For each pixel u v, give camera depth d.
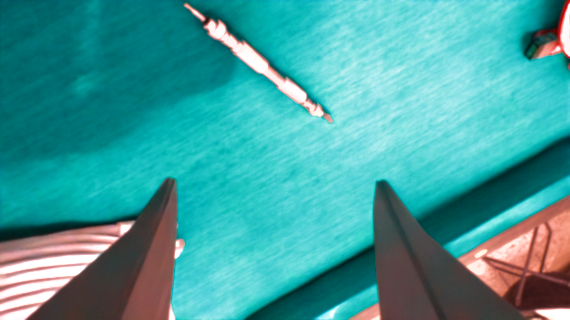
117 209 0.322
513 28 0.362
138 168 0.303
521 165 0.559
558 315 3.761
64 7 0.212
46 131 0.254
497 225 0.531
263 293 0.518
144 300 0.137
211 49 0.261
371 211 0.485
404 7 0.299
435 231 0.536
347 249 0.527
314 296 0.533
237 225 0.399
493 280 4.666
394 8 0.296
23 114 0.241
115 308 0.120
